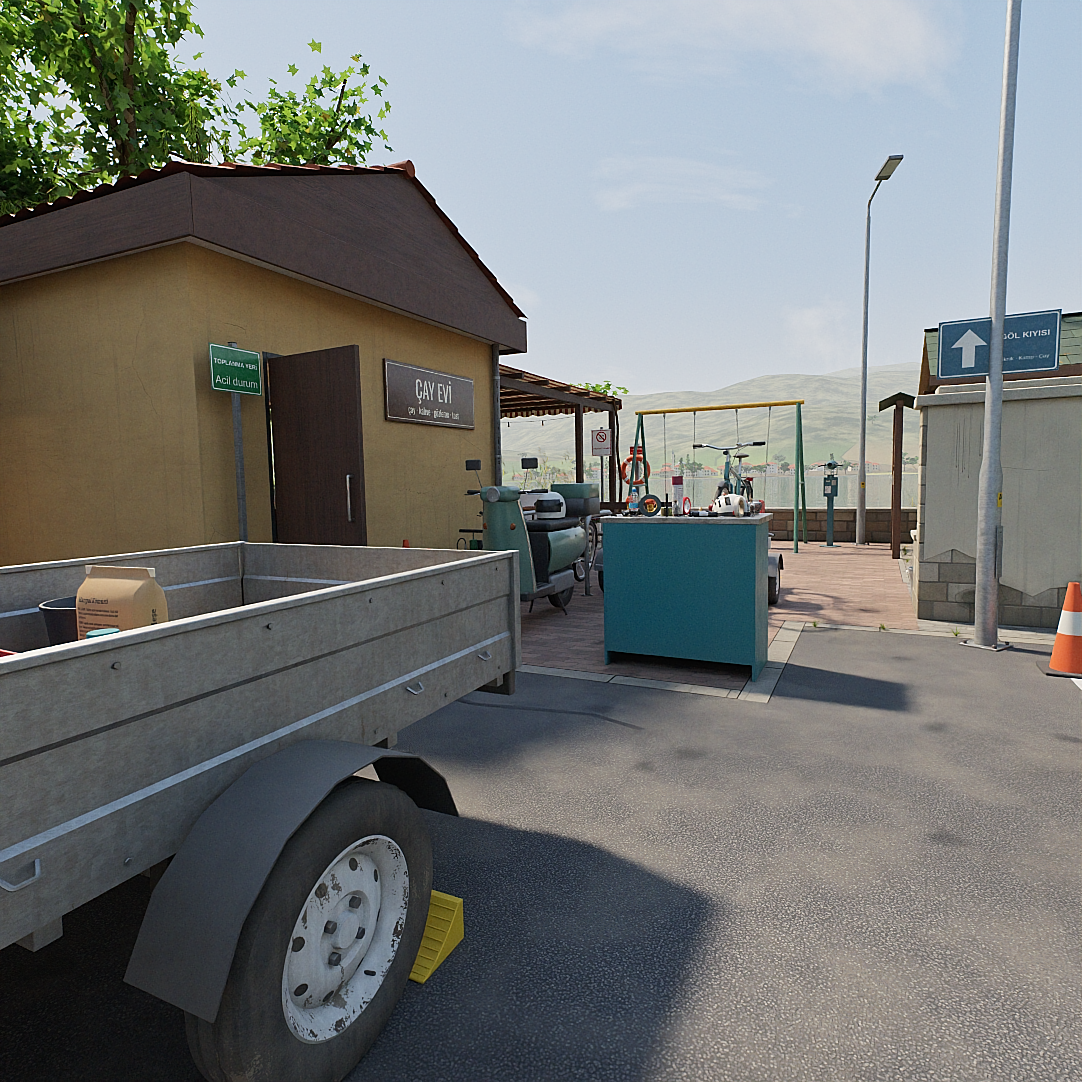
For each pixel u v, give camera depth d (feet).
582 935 5.546
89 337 16.068
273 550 8.952
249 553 9.156
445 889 6.197
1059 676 12.253
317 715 4.840
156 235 13.891
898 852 6.690
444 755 9.189
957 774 8.384
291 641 4.589
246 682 4.291
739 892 6.078
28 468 17.597
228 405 15.366
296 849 3.874
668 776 8.417
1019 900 5.951
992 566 14.168
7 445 17.927
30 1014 4.914
